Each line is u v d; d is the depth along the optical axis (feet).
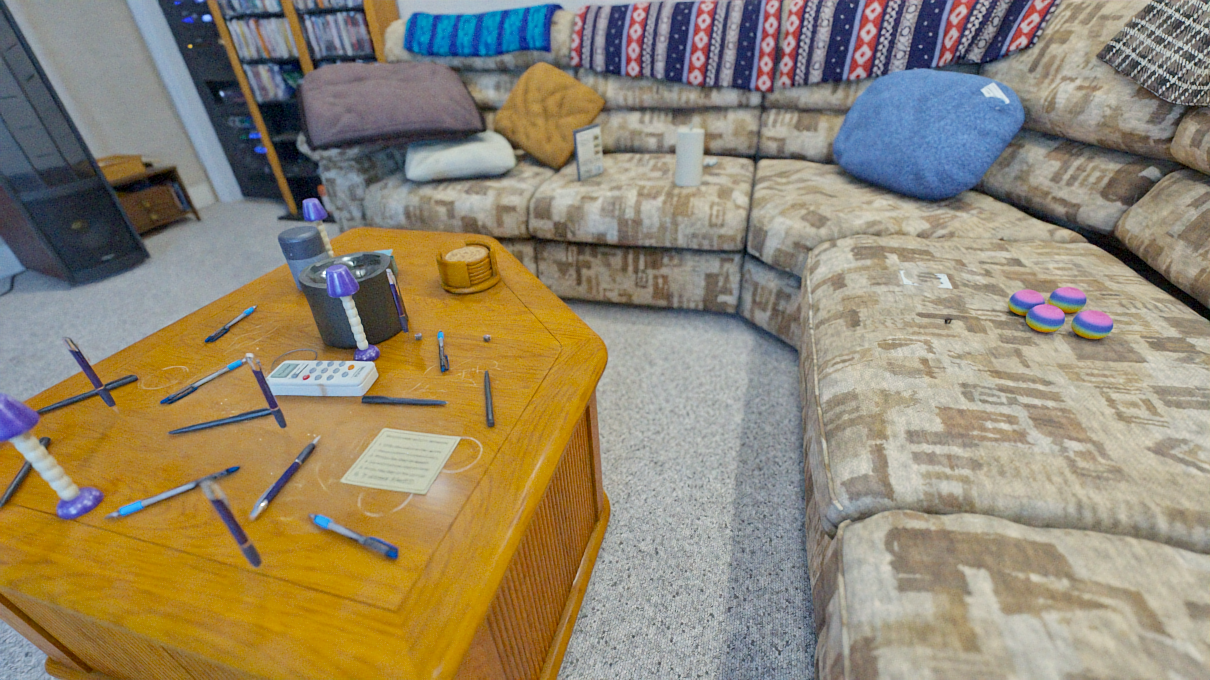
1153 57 3.571
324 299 2.786
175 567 1.803
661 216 5.421
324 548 1.841
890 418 2.445
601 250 6.027
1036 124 4.428
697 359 5.401
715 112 6.569
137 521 1.983
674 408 4.757
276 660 1.530
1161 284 3.823
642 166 6.485
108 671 2.712
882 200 4.975
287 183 9.792
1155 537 1.903
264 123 9.207
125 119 9.585
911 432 2.346
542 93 6.540
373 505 1.995
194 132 10.483
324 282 2.827
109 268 7.882
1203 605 1.642
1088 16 4.056
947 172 4.502
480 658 1.881
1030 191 4.489
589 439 3.065
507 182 6.236
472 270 3.458
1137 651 1.511
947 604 1.712
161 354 3.017
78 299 7.377
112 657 2.497
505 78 7.116
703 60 6.230
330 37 8.027
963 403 2.439
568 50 6.684
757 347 5.537
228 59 9.701
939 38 5.063
